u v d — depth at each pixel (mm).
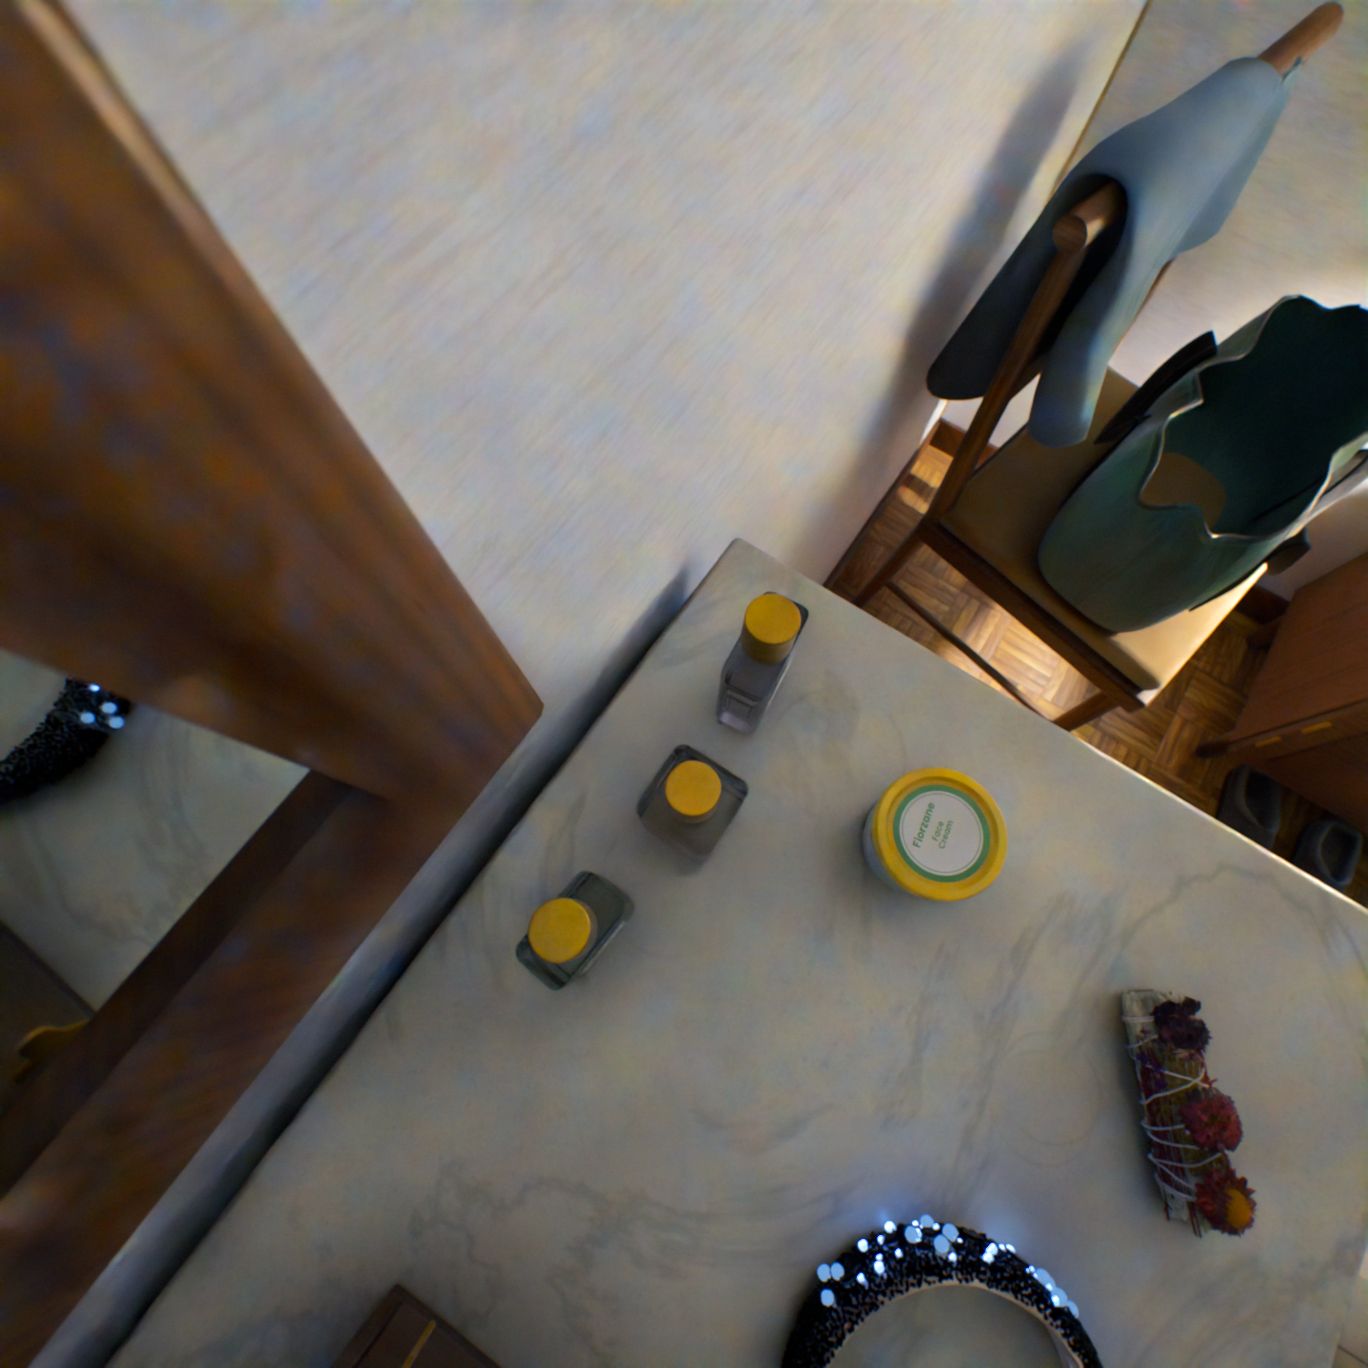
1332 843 1272
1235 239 943
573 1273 338
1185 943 393
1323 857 1263
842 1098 364
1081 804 418
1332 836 1276
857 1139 359
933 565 1453
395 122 135
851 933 391
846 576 1440
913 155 407
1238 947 393
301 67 117
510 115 157
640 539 374
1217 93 589
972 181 567
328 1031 383
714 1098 363
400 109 135
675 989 379
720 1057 369
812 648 446
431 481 203
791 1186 351
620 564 369
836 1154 356
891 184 402
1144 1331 336
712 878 399
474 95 146
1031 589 936
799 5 228
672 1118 360
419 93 136
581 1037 371
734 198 261
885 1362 329
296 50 115
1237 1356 333
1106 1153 359
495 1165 351
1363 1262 1078
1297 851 1264
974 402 1401
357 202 138
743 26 209
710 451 391
